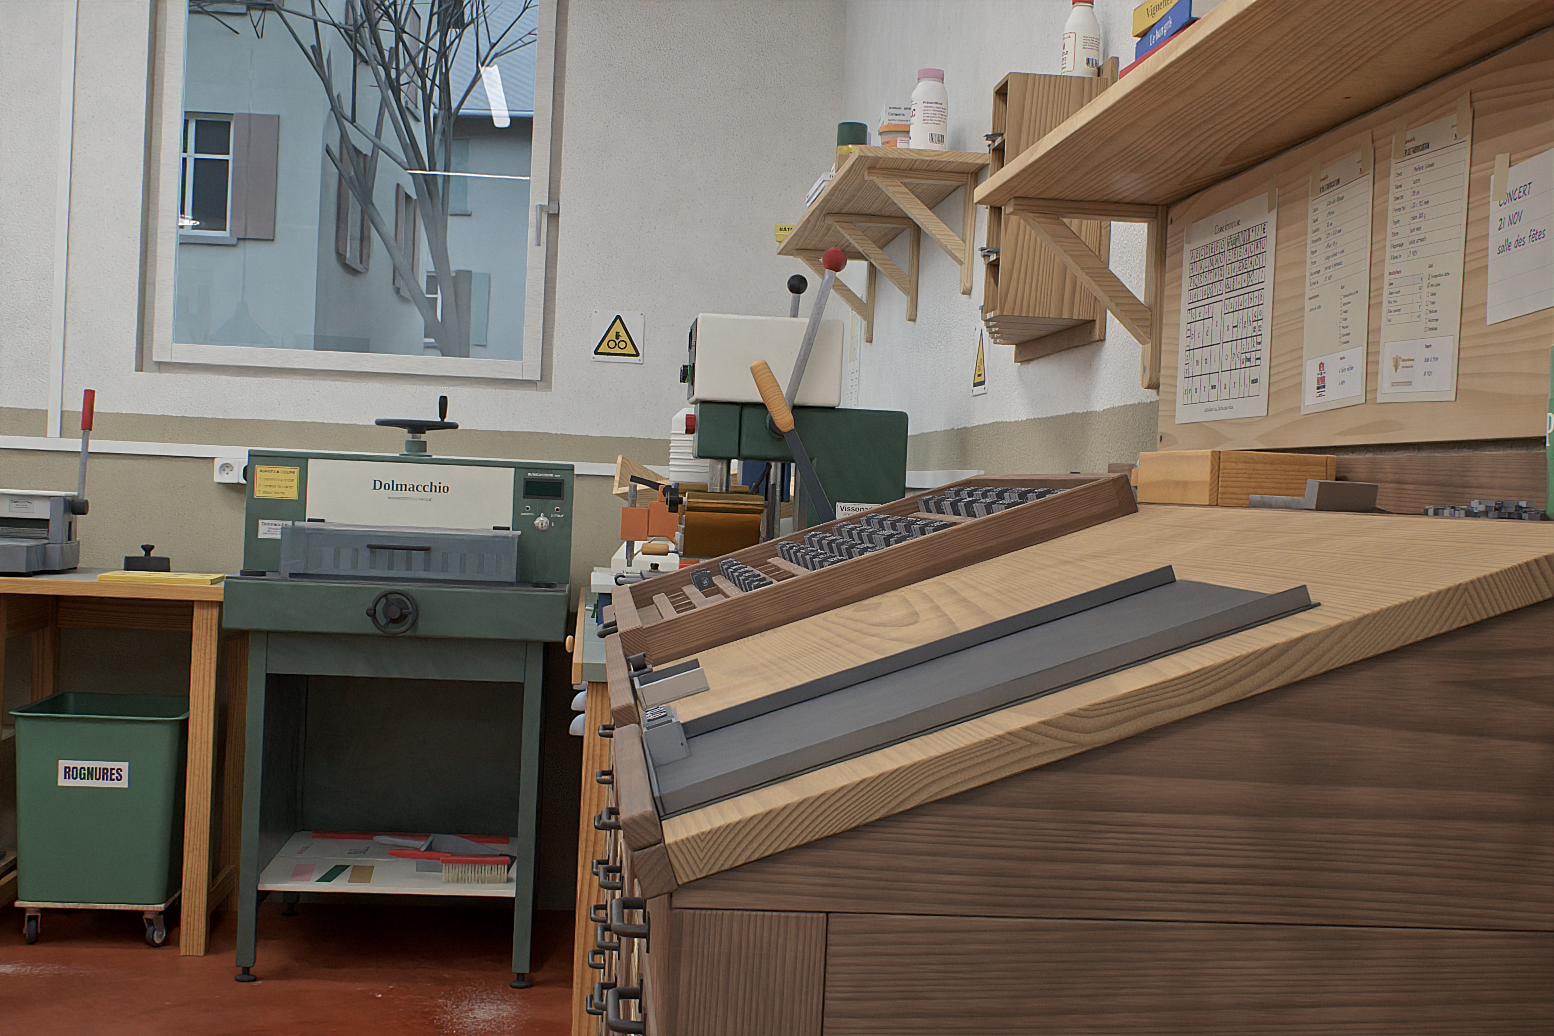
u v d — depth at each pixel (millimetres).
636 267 5528
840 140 4271
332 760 5333
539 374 5560
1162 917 919
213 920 5225
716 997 902
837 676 1183
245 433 5444
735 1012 903
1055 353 2836
